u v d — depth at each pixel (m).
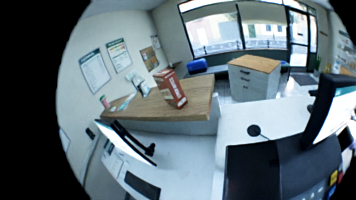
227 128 0.467
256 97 1.439
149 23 1.645
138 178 0.414
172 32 2.050
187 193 0.364
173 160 0.553
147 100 0.521
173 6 1.543
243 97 1.720
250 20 1.628
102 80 0.776
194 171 0.476
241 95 1.729
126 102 0.593
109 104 0.772
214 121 0.566
